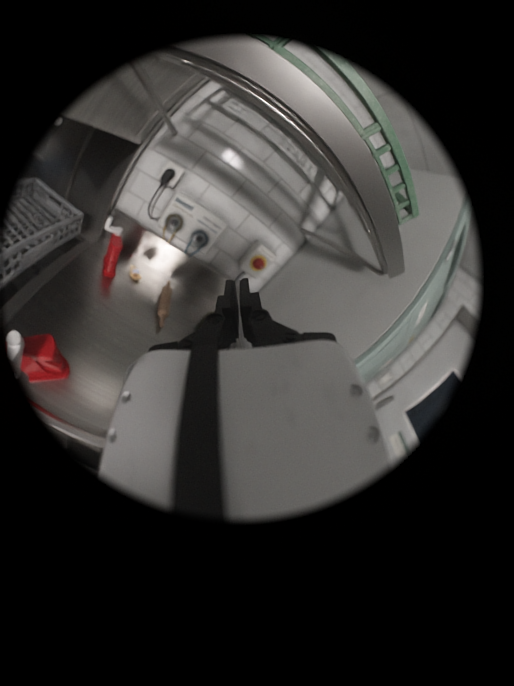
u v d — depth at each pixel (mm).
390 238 185
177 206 482
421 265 208
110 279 435
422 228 215
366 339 288
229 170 508
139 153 379
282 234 674
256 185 551
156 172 464
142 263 623
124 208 511
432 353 412
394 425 360
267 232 663
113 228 397
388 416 451
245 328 95
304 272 610
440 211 150
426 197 196
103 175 365
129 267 547
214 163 485
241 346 690
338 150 120
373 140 387
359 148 104
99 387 193
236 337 108
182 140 410
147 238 582
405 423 299
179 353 61
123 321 380
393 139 69
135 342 365
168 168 436
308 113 93
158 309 493
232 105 342
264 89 80
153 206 538
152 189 499
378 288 317
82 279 333
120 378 254
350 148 110
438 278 176
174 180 467
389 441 298
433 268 172
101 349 266
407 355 525
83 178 334
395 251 198
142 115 216
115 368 263
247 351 60
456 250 136
